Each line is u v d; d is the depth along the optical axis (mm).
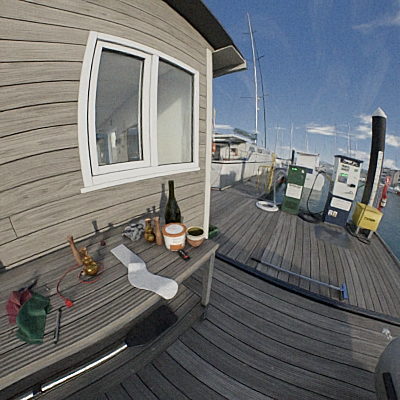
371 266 953
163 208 1115
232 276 1416
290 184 2793
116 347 489
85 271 396
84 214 657
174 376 500
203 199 1527
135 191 884
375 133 1274
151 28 504
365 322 411
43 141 384
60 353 133
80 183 597
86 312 279
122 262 512
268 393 306
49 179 458
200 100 1106
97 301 327
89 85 477
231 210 3170
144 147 868
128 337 575
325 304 854
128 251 581
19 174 321
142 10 370
